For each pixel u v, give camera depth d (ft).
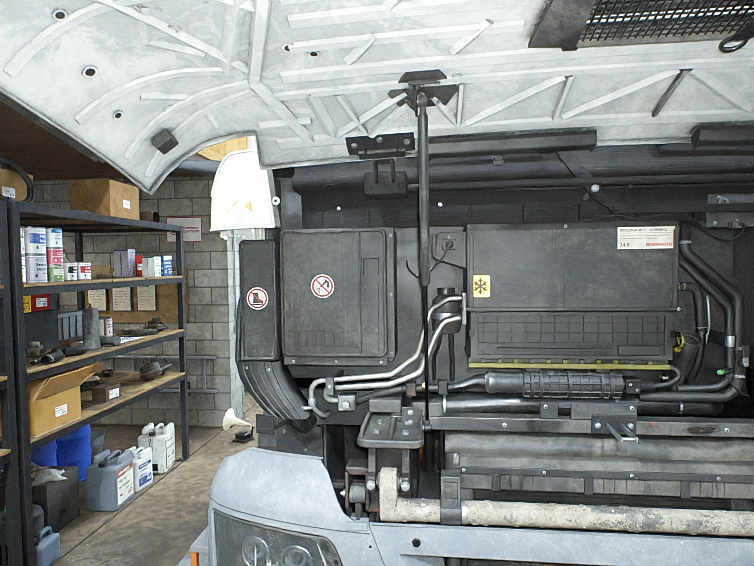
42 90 2.902
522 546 4.472
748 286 5.098
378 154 4.340
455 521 4.572
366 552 4.641
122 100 3.343
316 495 4.861
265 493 5.009
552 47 3.050
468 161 4.865
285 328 5.241
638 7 2.700
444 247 5.008
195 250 19.237
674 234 4.706
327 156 4.441
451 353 5.566
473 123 3.999
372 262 5.108
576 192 4.977
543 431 4.908
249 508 5.006
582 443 4.897
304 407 5.244
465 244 5.030
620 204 4.600
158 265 15.109
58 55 2.824
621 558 4.374
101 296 19.588
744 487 4.572
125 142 3.621
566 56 3.277
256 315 5.207
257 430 4.950
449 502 4.591
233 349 19.626
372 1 2.789
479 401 5.188
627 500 5.223
